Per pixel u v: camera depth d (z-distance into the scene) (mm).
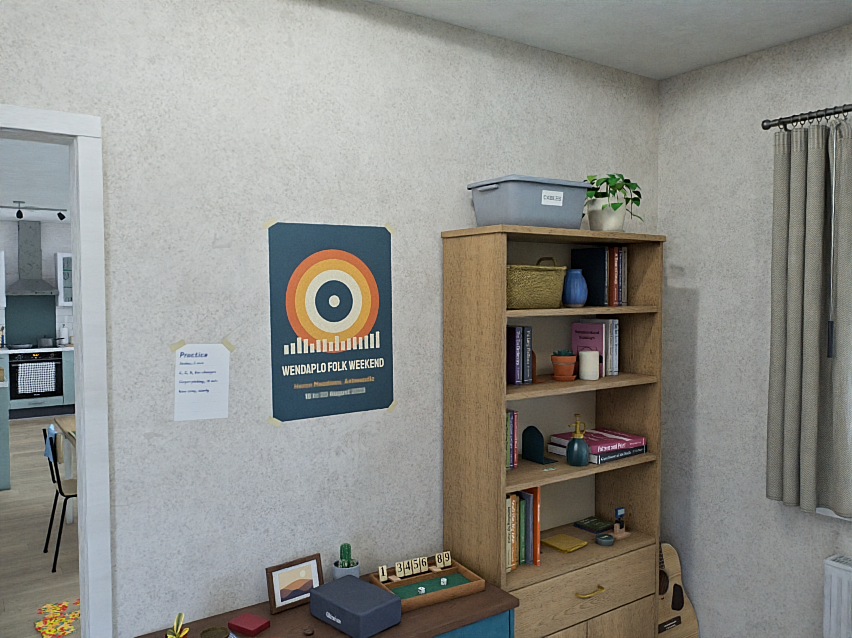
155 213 1835
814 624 2519
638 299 2613
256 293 2001
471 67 2419
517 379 2340
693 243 2888
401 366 2295
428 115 2322
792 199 2369
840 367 2256
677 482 2983
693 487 2919
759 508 2680
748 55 2669
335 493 2171
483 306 2176
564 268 2308
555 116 2658
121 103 1778
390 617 1859
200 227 1904
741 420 2732
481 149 2457
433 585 2110
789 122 2424
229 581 1985
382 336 2249
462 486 2291
